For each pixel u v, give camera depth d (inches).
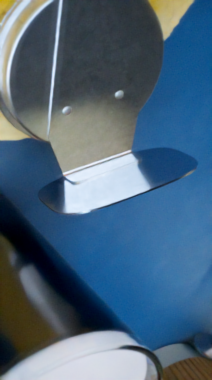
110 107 9.99
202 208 13.89
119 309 14.39
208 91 12.06
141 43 9.72
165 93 11.55
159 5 10.29
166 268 14.42
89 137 10.09
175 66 11.32
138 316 14.91
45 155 10.96
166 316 15.50
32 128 9.54
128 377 9.00
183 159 10.10
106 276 13.53
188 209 13.67
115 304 14.22
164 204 13.19
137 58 9.82
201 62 11.57
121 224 12.87
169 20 10.50
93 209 9.06
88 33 9.15
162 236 13.73
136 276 14.04
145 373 9.09
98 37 9.26
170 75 11.37
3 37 8.91
